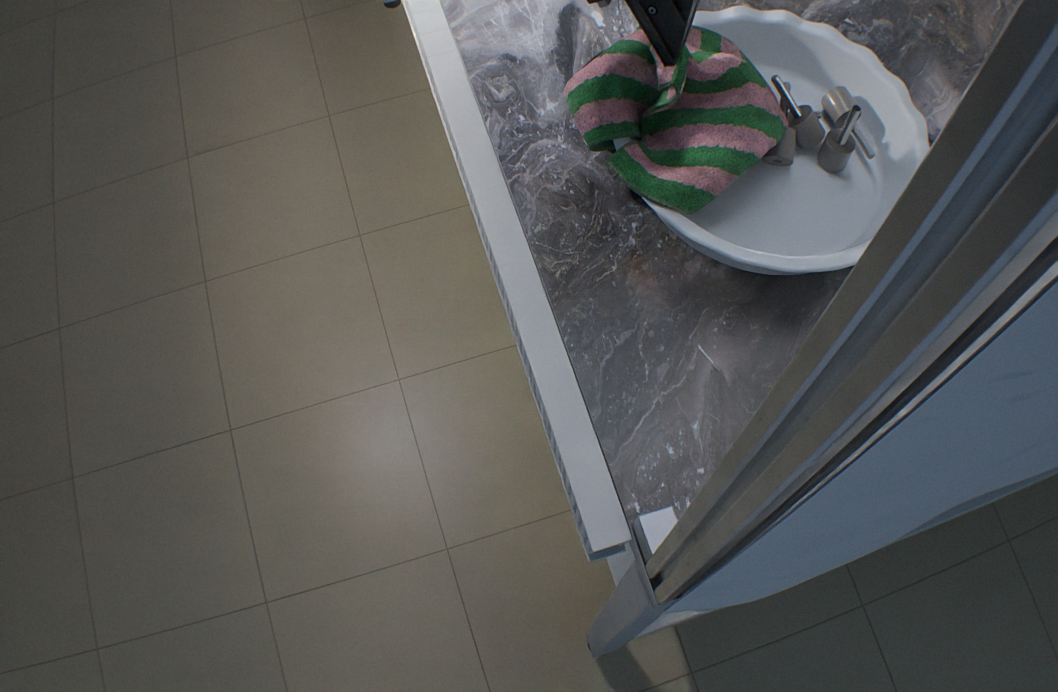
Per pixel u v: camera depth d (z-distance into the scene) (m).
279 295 1.502
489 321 1.480
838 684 1.235
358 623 1.277
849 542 0.395
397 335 1.470
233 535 1.330
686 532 0.448
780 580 0.485
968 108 0.145
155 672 1.240
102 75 1.726
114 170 1.620
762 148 0.626
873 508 0.313
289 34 1.758
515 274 0.686
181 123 1.664
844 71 0.705
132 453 1.384
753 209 0.676
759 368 0.650
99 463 1.376
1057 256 0.157
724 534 0.380
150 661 1.247
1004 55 0.131
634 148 0.641
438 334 1.471
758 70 0.736
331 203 1.579
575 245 0.693
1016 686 1.222
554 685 1.241
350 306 1.493
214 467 1.375
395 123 1.654
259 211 1.574
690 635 1.269
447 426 1.404
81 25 1.795
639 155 0.640
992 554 1.310
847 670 1.243
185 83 1.708
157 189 1.598
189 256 1.536
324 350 1.459
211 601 1.287
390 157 1.620
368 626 1.275
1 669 1.231
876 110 0.693
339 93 1.687
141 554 1.315
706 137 0.630
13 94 1.716
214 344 1.464
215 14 1.790
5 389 1.430
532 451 1.387
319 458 1.382
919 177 0.167
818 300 0.674
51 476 1.365
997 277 0.155
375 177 1.602
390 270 1.521
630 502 0.609
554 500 1.355
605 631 1.000
